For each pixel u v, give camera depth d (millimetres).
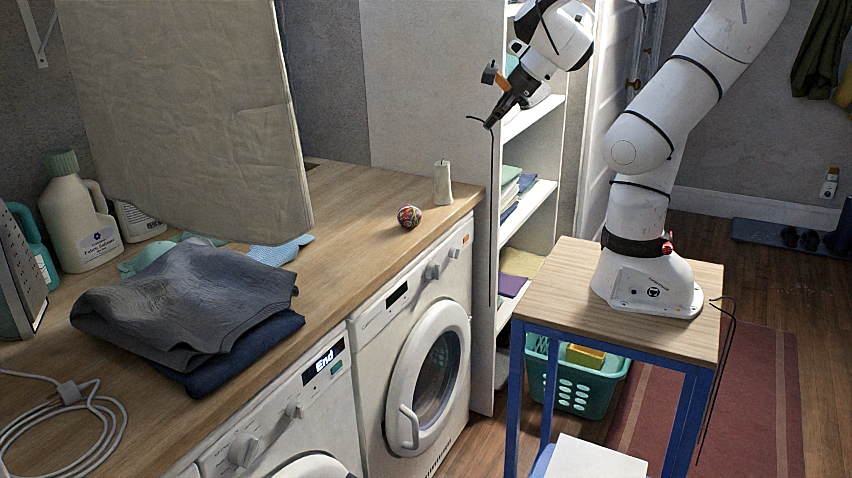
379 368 1287
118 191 954
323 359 1064
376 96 1667
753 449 1828
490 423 1973
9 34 1083
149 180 880
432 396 1624
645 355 1002
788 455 1798
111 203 1342
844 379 2119
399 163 1728
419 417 1544
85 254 1198
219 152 769
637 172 942
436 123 1603
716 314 1070
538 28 1130
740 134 3230
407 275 1309
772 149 3180
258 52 672
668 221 3422
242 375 892
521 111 1820
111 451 751
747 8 808
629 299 1103
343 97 1729
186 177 828
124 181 939
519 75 1291
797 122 3065
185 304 973
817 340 2337
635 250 1061
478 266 1743
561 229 2270
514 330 1115
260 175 745
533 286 1180
